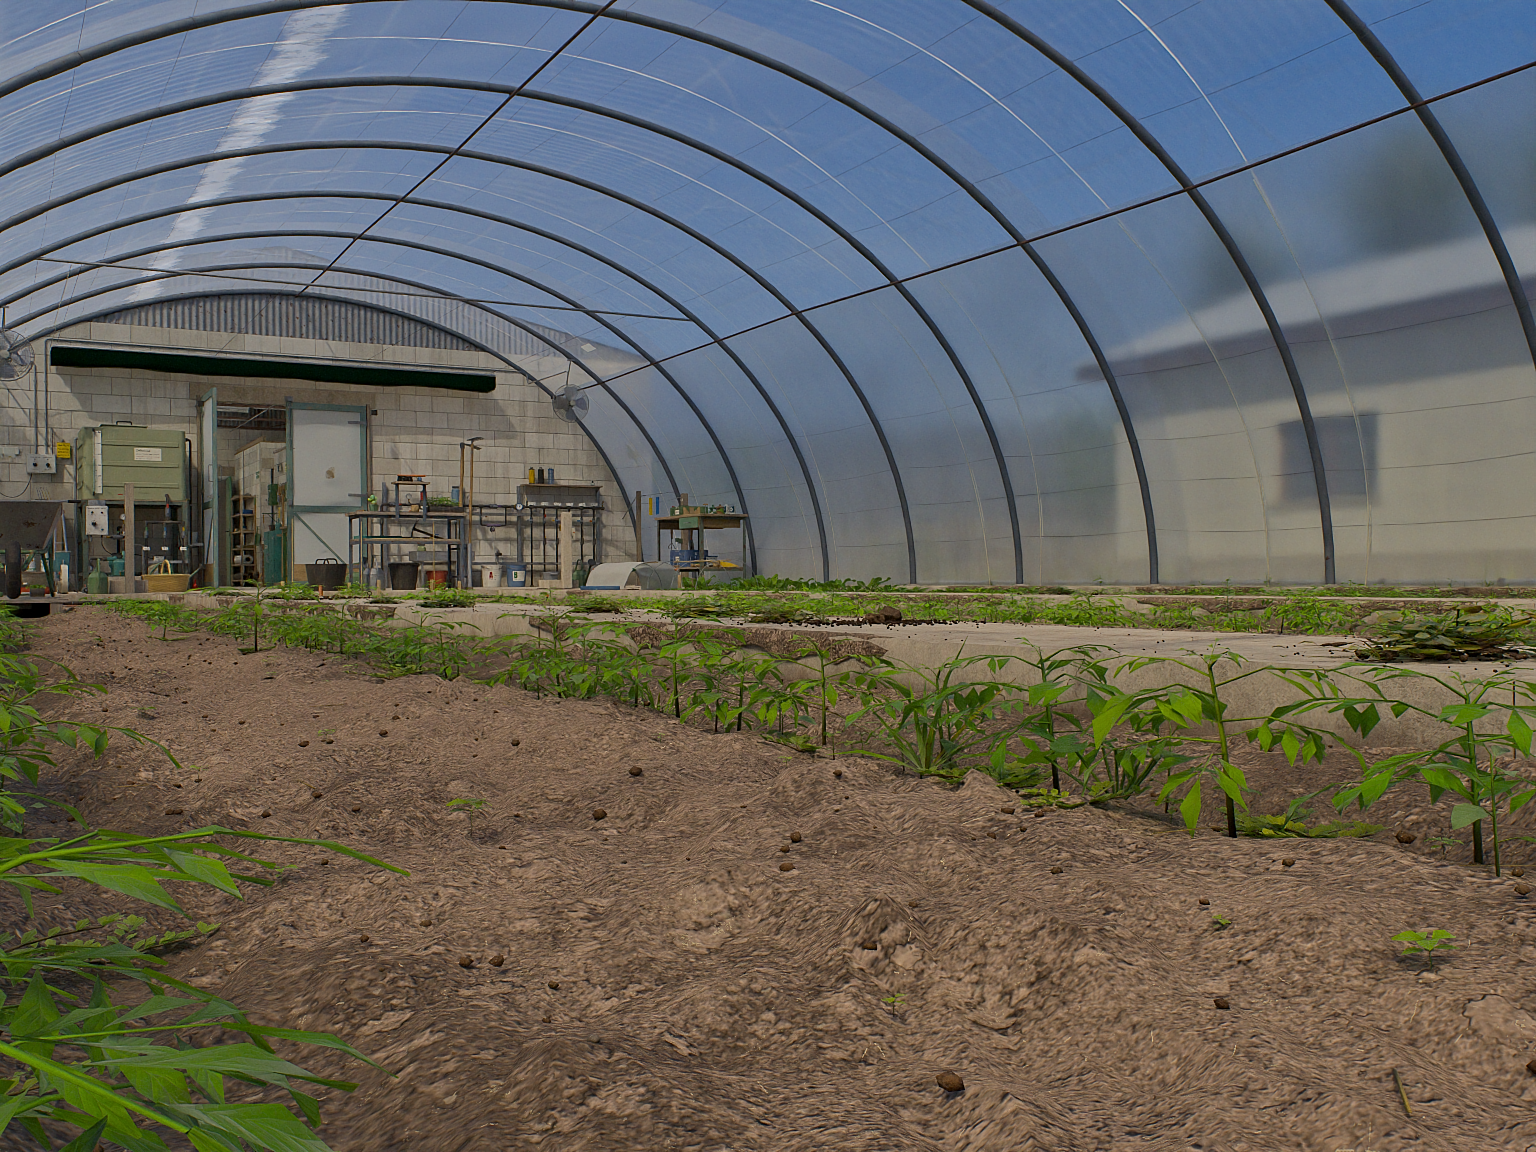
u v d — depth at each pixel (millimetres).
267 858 1146
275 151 10660
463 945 816
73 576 15744
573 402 16848
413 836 1212
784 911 821
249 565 24858
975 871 870
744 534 15634
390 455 17440
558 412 16877
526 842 1121
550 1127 556
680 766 1399
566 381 17010
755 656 2780
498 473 18109
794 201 11054
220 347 16496
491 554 18057
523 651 3605
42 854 321
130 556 12529
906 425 12957
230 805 1384
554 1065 592
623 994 738
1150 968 663
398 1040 685
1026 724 1377
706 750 1541
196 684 2775
